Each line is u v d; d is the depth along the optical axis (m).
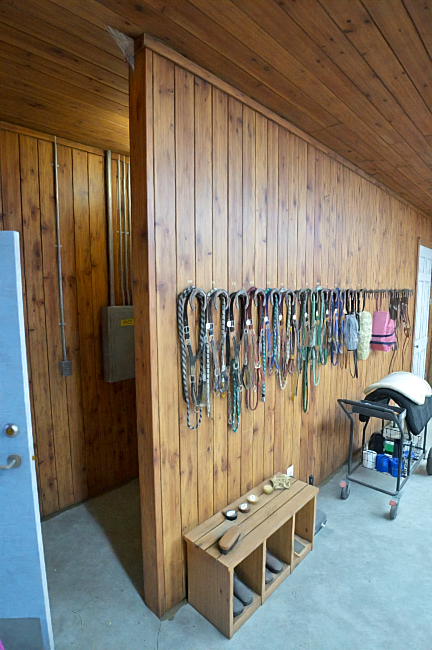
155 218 1.628
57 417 2.719
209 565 1.786
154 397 1.707
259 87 1.924
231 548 1.769
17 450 1.473
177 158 1.692
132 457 3.273
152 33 1.491
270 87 1.923
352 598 1.969
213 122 1.848
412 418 2.782
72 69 1.735
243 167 2.056
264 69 1.757
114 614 1.874
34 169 2.449
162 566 1.830
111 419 3.081
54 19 1.388
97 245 2.853
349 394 3.521
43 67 1.710
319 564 2.235
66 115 2.218
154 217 1.627
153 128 1.579
